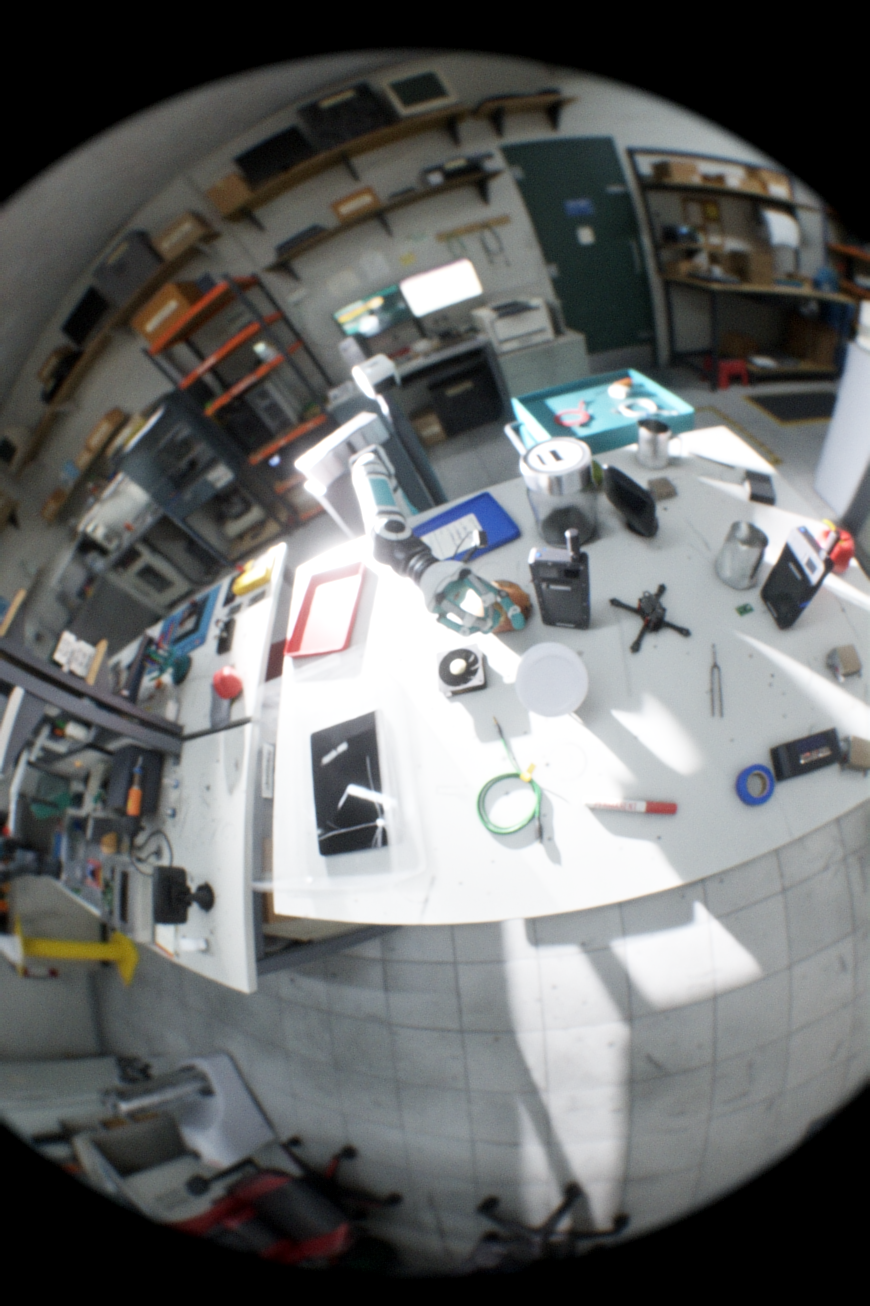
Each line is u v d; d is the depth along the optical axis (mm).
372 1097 766
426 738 596
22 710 500
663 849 367
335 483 938
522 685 449
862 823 535
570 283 1511
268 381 1866
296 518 2688
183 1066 882
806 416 1182
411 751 597
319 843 573
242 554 3097
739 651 421
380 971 1077
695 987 621
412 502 1122
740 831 324
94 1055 1050
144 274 980
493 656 612
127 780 799
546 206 992
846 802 245
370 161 733
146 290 1107
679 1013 596
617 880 376
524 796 487
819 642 350
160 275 1048
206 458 2281
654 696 463
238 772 775
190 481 2257
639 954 775
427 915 457
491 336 1621
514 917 409
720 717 402
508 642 612
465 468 2232
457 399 2242
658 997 663
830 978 346
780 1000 423
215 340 1718
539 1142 468
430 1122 642
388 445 945
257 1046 1019
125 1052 1139
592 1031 691
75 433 1924
